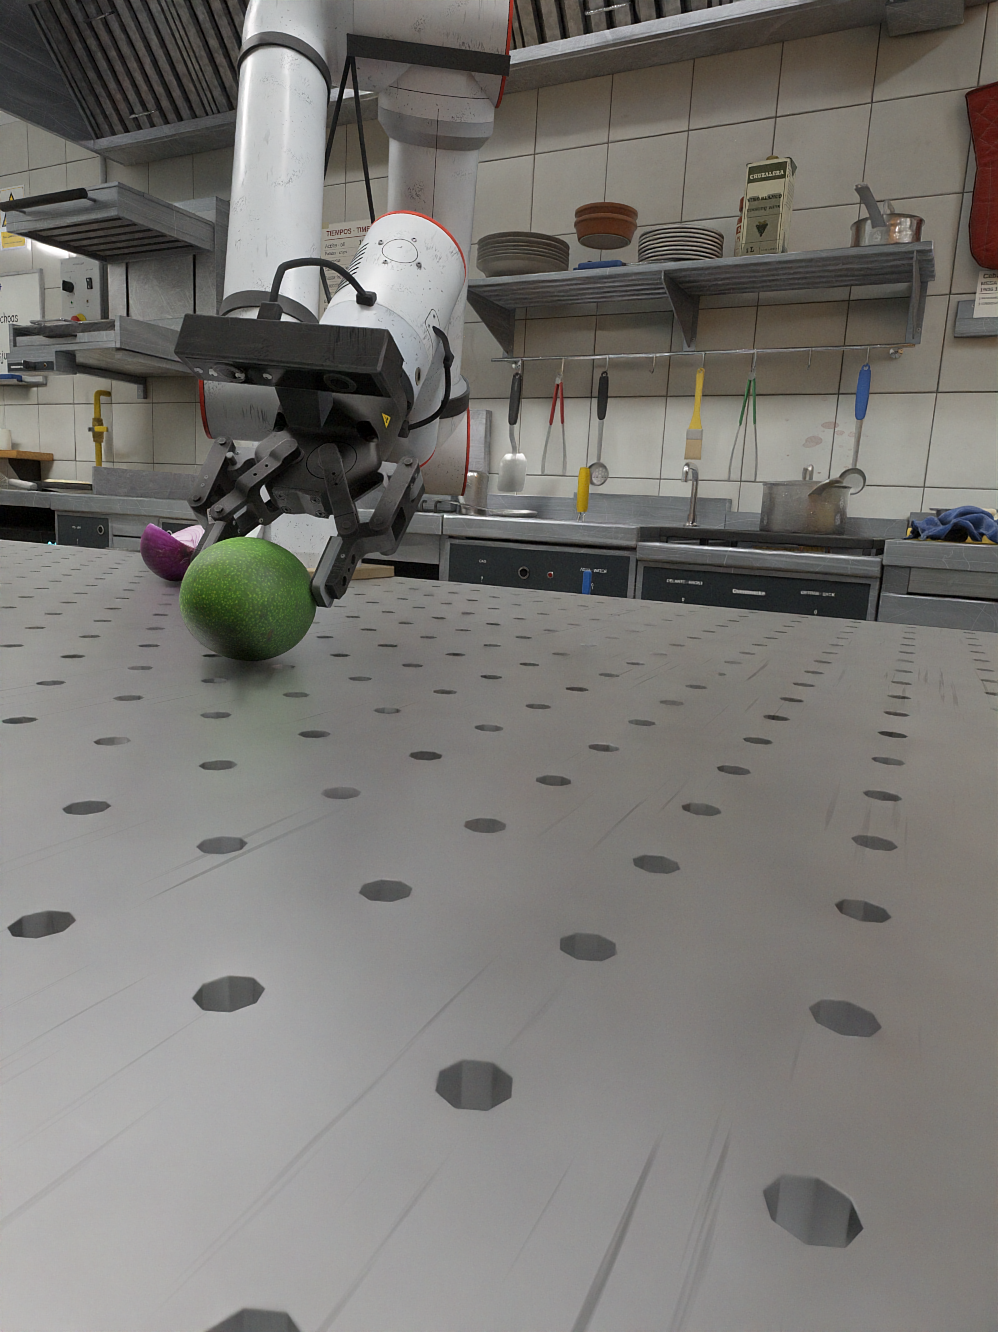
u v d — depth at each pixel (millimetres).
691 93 2028
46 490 2323
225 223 2618
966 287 1825
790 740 370
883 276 1817
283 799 263
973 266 1815
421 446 718
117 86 2573
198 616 446
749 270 1824
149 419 2968
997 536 1296
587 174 2164
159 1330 94
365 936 182
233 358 474
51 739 313
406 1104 131
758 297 2019
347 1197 113
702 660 574
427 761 310
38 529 2402
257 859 218
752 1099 137
